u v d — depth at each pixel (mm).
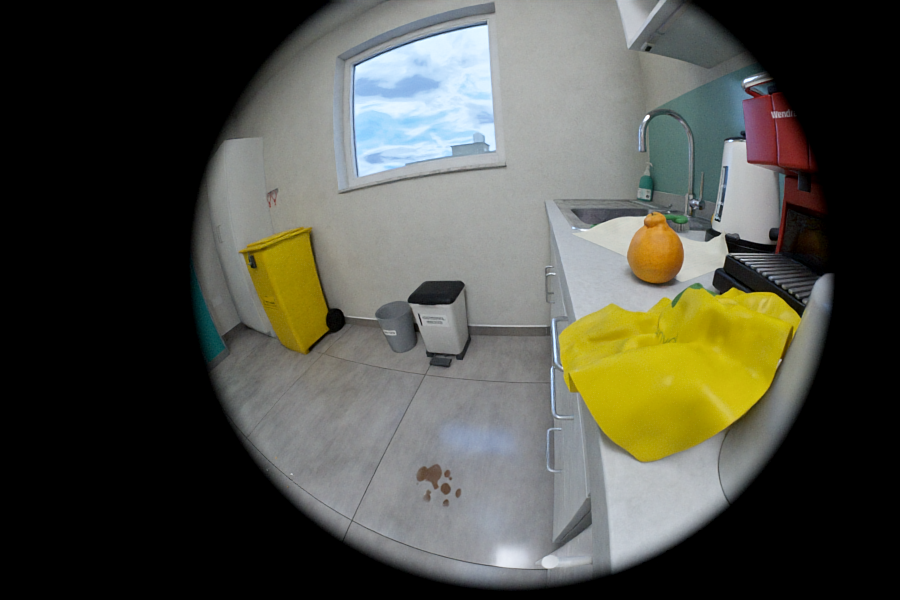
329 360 1350
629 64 930
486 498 629
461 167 1245
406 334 1459
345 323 1822
